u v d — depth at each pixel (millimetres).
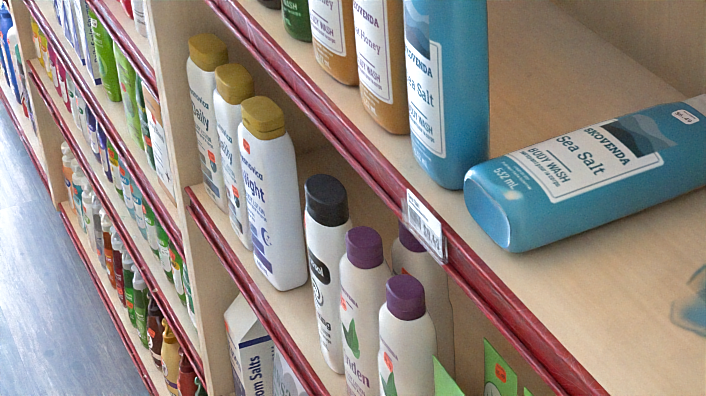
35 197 3485
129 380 2863
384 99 1134
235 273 1732
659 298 945
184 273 2136
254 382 1941
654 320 926
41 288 3156
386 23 1092
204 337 1990
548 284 967
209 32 1762
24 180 3558
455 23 992
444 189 1078
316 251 1430
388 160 1120
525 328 955
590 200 989
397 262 1385
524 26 1304
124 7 1989
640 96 1178
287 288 1639
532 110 1171
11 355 2960
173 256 2182
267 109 1551
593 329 922
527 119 1159
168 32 1739
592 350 905
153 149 2076
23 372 2909
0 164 3634
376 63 1122
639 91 1185
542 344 936
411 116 1085
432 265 1359
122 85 2164
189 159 1839
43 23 2668
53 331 3019
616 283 963
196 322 2012
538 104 1179
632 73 1213
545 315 938
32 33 2956
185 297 2215
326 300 1456
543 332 922
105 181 2582
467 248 1008
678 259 981
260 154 1544
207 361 2016
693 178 1028
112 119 2290
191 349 2147
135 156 2184
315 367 1524
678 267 973
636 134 1032
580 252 996
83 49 2422
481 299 1004
